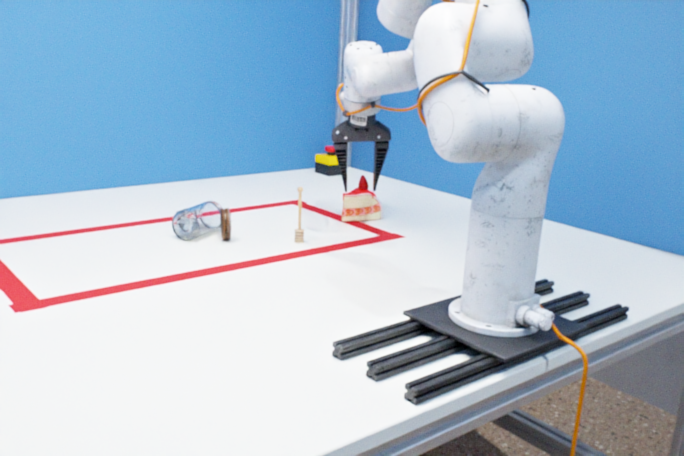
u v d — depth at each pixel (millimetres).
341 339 884
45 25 1542
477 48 839
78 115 1634
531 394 921
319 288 1116
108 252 1241
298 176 1981
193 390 783
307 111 2049
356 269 1216
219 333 933
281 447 683
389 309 1044
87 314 973
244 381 808
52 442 673
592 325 985
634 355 2289
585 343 961
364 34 2025
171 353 869
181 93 1784
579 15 1492
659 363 2224
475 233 905
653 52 1380
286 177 1959
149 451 666
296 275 1171
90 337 902
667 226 1406
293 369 843
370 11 1992
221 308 1017
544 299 1116
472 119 804
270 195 1734
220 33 1813
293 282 1137
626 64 1426
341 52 2057
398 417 748
